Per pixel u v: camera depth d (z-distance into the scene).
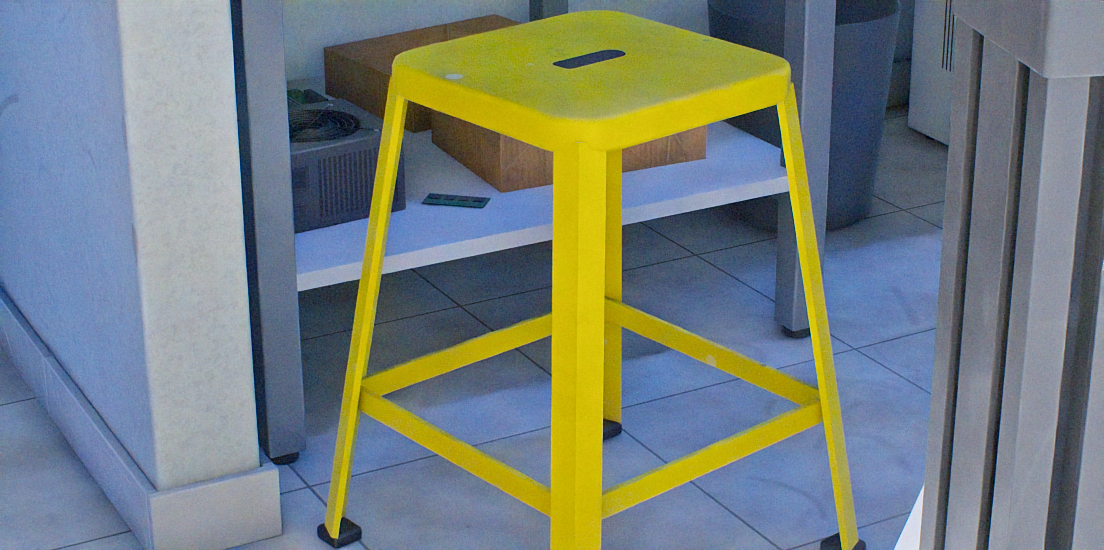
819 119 2.172
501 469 1.636
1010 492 0.516
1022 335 0.501
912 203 2.679
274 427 1.960
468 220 2.059
